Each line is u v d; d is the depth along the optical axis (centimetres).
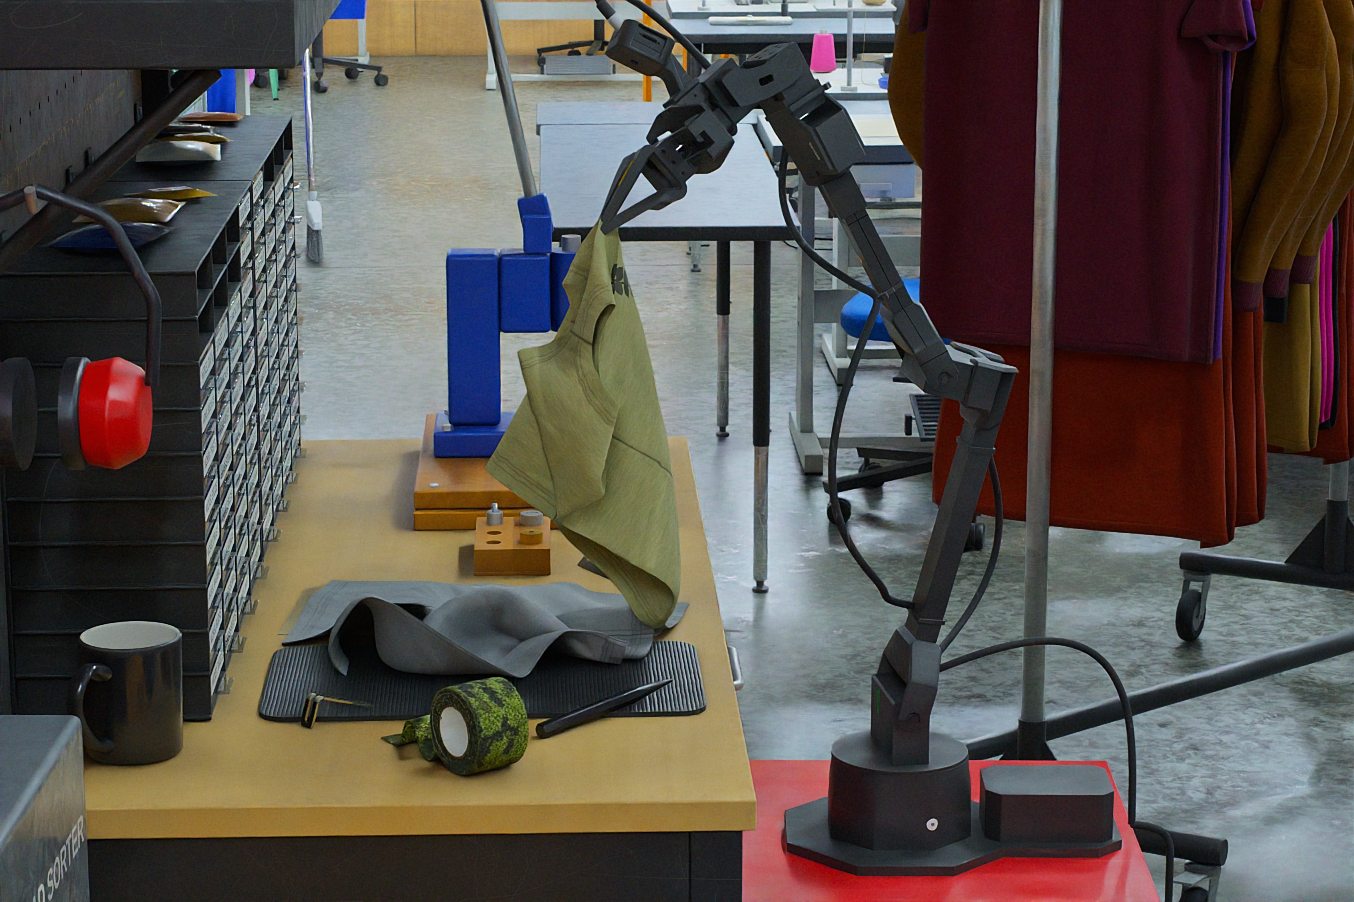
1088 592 629.1
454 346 331.9
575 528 269.6
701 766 247.4
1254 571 588.6
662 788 242.4
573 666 271.8
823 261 276.7
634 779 244.4
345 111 1377.5
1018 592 629.1
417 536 316.0
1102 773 289.2
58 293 250.4
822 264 276.7
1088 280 445.5
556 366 264.8
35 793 215.5
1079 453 459.5
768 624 607.3
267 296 313.0
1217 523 450.6
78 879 229.7
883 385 821.1
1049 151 434.1
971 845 283.9
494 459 269.1
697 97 267.3
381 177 1184.3
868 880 278.0
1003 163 447.9
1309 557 584.7
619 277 265.1
